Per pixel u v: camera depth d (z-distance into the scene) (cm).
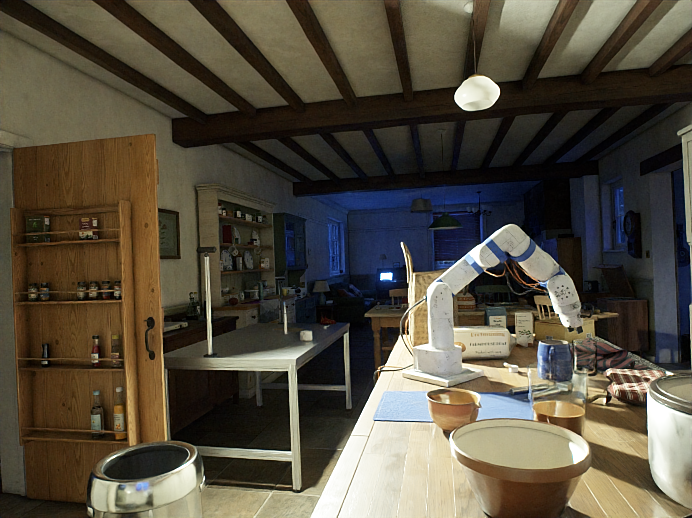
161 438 239.2
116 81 328.3
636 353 560.3
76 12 237.4
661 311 510.2
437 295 142.0
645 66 335.4
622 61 325.7
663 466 65.5
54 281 249.8
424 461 84.6
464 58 314.1
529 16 260.5
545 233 829.1
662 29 279.0
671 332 508.1
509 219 1142.9
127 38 267.6
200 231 451.0
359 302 871.4
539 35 283.7
